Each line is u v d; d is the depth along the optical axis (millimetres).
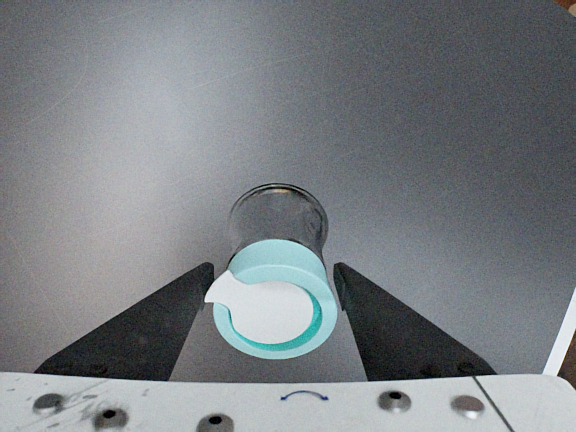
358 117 411
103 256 373
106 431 62
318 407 70
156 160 376
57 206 361
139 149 372
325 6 394
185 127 378
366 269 427
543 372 495
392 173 423
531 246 468
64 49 350
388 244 429
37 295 364
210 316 399
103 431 62
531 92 450
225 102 384
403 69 416
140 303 138
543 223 469
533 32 445
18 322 362
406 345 107
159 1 363
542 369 491
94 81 358
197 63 375
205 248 392
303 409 70
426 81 422
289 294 174
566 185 472
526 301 474
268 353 188
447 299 450
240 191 394
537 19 445
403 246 433
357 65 406
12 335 361
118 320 122
